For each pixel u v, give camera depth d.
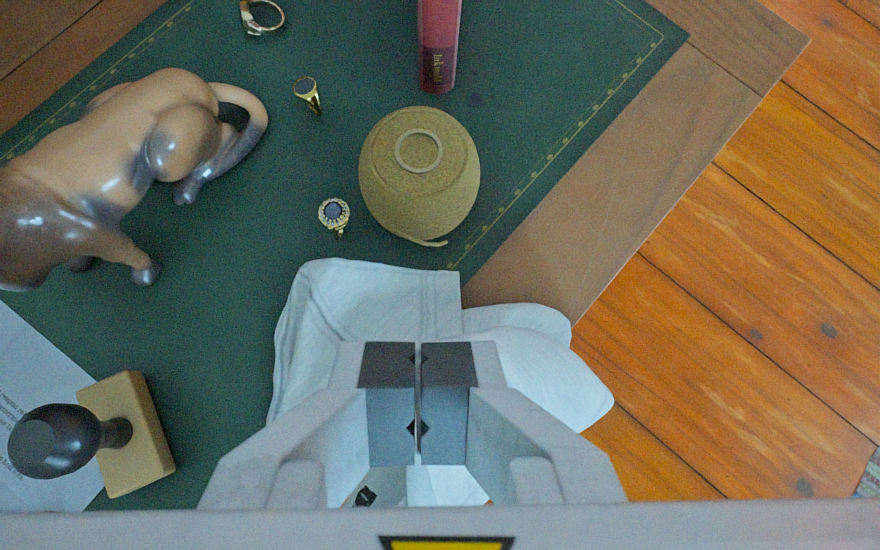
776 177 1.121
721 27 0.304
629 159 0.283
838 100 1.168
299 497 0.061
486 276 0.266
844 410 1.015
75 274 0.258
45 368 0.247
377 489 0.225
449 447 0.089
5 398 0.244
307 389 0.228
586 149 0.283
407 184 0.218
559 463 0.067
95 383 0.230
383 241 0.267
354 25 0.295
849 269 1.079
